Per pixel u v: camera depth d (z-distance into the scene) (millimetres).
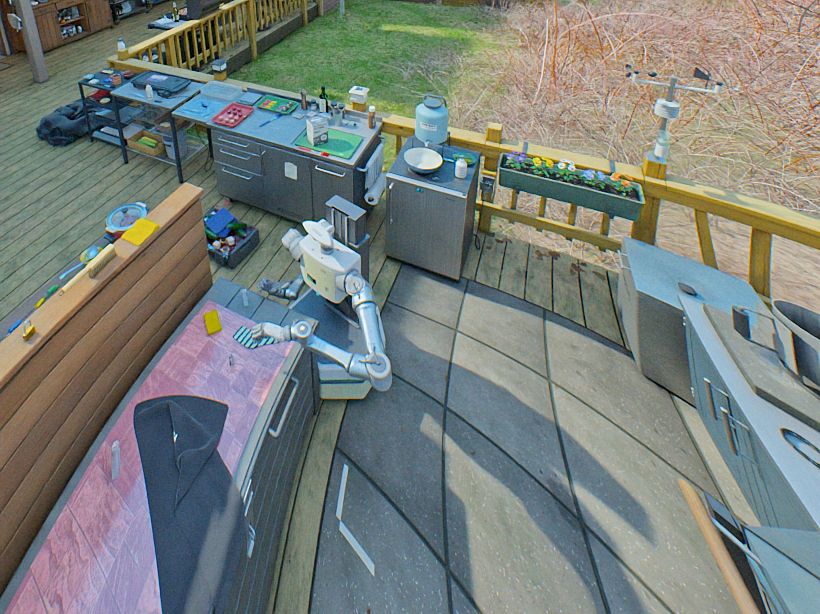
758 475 2342
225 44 7203
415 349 2914
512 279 3340
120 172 4757
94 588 1874
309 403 2552
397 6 10572
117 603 1848
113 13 9502
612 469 2575
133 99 4486
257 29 8397
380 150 3614
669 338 2730
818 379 2234
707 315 2472
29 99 6391
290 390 2314
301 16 9254
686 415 2783
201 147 4764
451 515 2399
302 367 2419
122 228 2693
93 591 1871
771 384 2267
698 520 1760
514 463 2529
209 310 2576
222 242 3624
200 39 6887
